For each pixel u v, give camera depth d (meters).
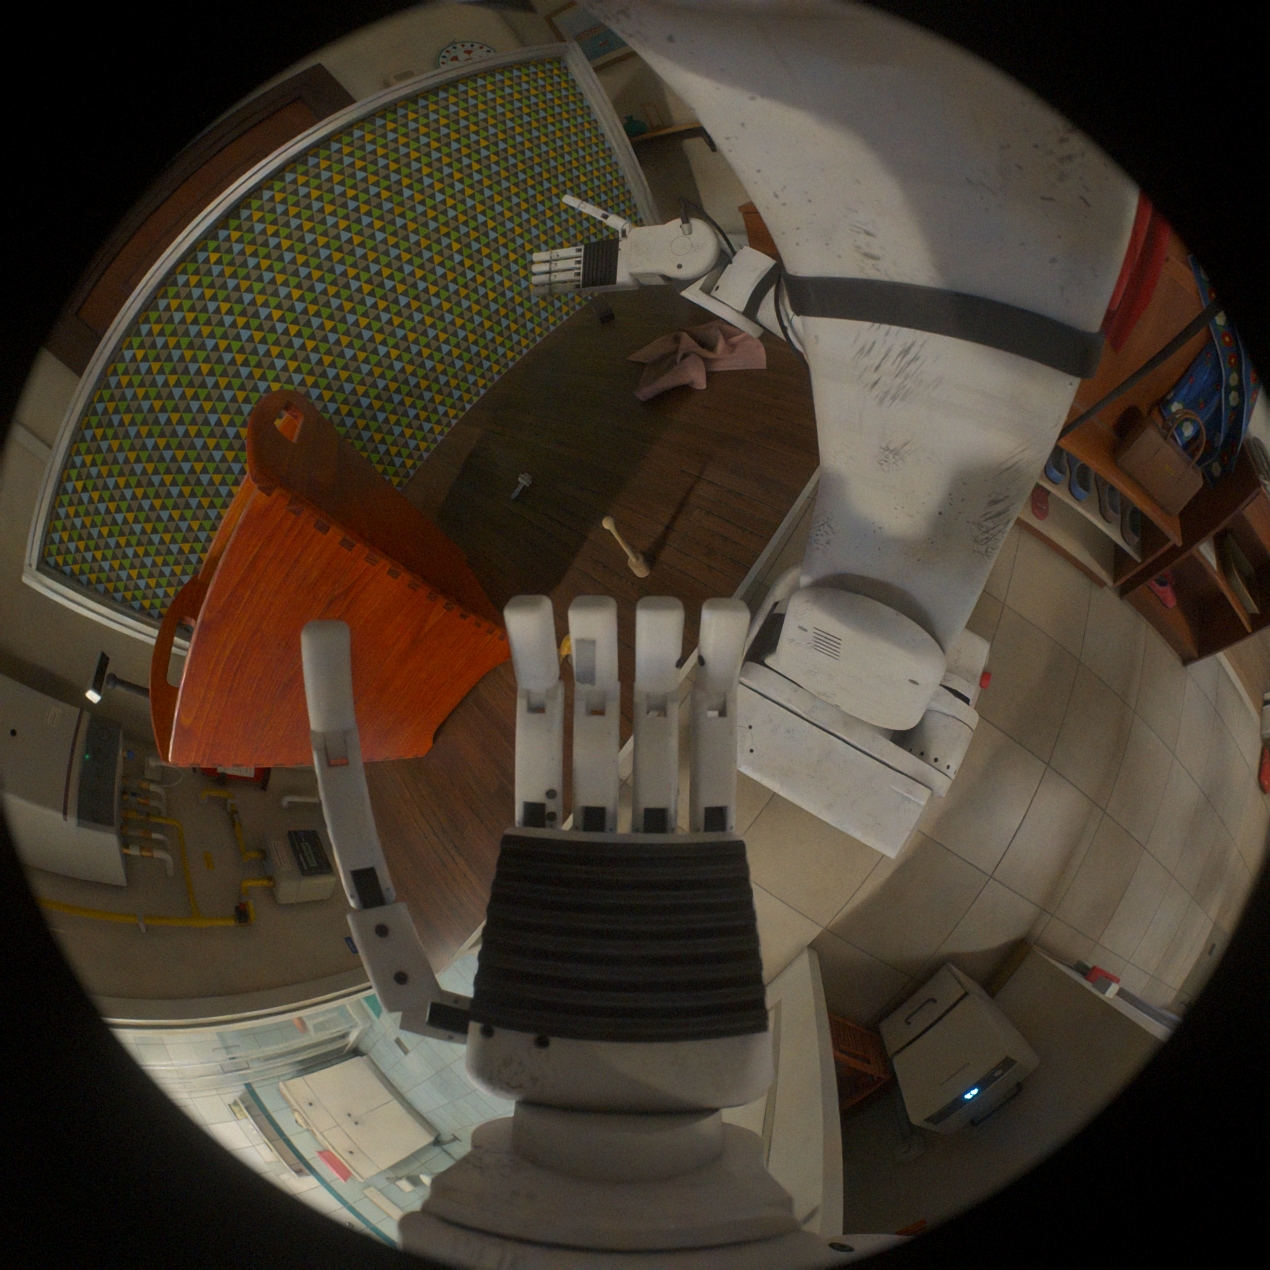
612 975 0.065
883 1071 0.391
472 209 0.411
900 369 0.088
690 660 0.399
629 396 0.561
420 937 0.381
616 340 0.648
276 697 0.225
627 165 0.488
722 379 0.508
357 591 0.240
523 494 0.561
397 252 0.386
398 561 0.262
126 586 0.247
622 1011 0.058
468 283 0.544
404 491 0.730
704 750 0.117
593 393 0.597
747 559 0.402
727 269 0.290
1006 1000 0.369
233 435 0.359
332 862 0.956
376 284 0.407
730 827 0.112
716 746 0.117
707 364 0.528
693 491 0.454
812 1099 0.238
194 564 0.389
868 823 0.587
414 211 0.337
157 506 0.270
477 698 0.467
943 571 0.145
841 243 0.056
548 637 0.110
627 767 1.163
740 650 0.111
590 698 0.122
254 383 0.342
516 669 0.115
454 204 0.377
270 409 0.170
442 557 0.411
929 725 0.623
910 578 0.159
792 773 0.671
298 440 0.200
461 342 0.633
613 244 0.321
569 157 0.415
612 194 0.564
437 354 0.611
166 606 0.351
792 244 0.065
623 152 0.444
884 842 0.562
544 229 0.551
